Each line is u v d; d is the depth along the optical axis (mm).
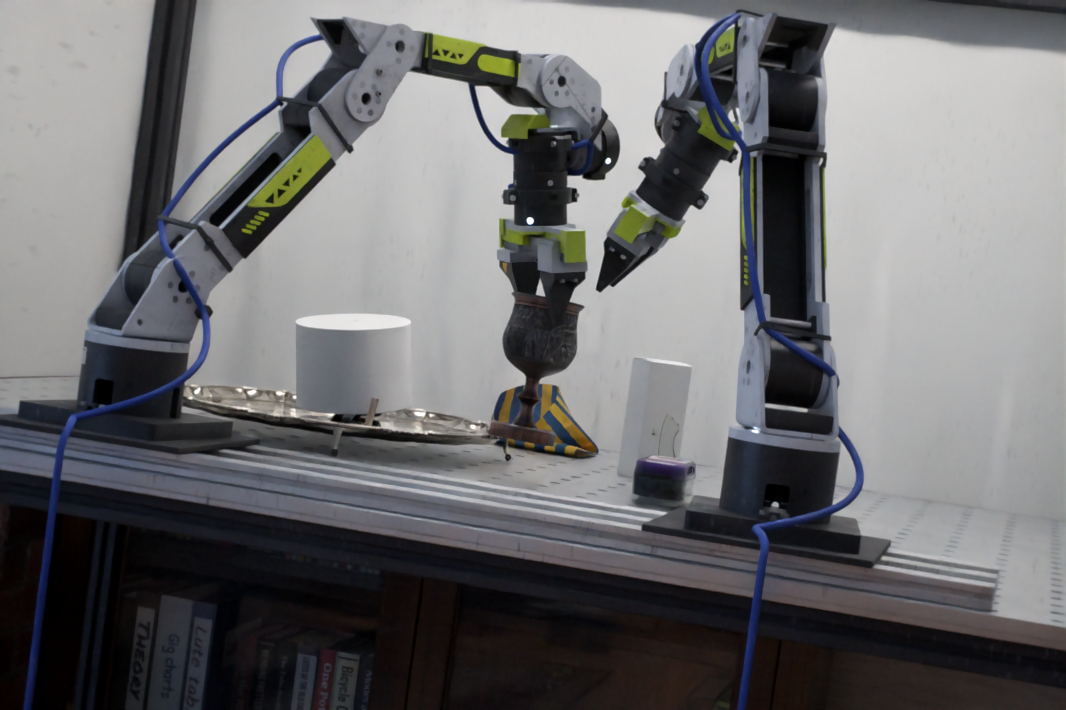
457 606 2971
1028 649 1603
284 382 2805
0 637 2987
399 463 2154
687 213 2676
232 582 3355
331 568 3174
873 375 2618
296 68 2804
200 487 1759
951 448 2600
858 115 2622
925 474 2604
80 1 2612
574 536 1693
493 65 2059
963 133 2591
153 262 1858
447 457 2295
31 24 2493
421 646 2979
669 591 1672
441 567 1719
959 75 2593
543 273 2124
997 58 2580
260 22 2820
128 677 3130
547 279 2115
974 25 2589
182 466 1780
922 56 2602
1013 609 1648
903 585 1632
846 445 1731
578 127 2166
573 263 2105
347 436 2388
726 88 2066
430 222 2763
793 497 1685
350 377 2304
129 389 1827
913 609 1614
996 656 1616
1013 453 2575
